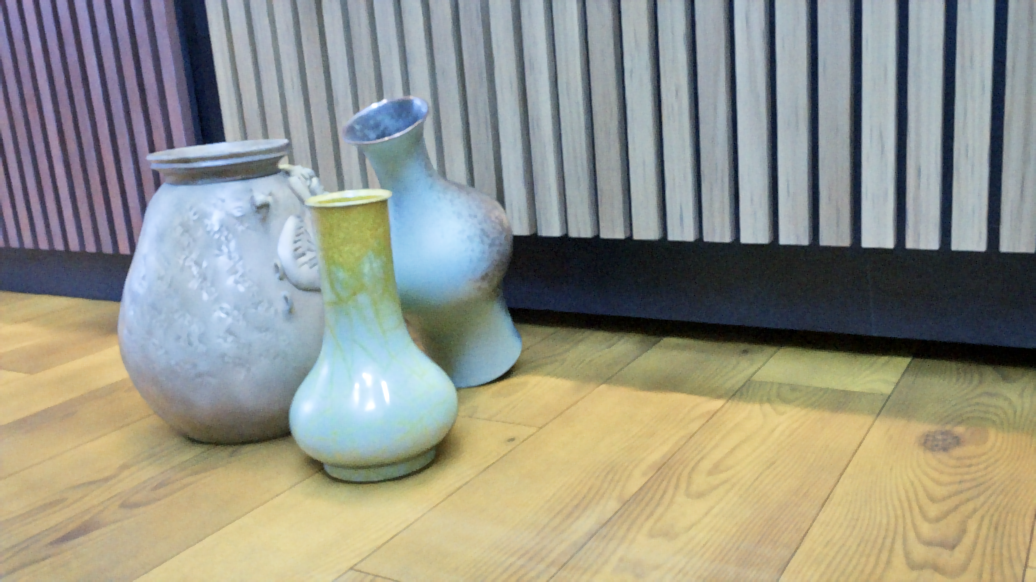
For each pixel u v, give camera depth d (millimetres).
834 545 693
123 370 1236
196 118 1397
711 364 1084
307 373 939
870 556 676
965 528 702
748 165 995
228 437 956
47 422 1071
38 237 1611
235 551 754
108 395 1144
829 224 968
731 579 661
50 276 1687
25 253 1707
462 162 1169
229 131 1350
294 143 1295
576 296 1215
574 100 1075
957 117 887
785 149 972
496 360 1066
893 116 914
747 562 680
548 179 1115
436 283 957
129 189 1467
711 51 985
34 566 756
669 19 999
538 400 1018
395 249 965
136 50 1400
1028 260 949
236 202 922
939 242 929
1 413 1112
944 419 890
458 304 980
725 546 704
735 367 1069
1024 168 870
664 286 1151
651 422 937
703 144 1013
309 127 1283
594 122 1069
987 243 916
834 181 955
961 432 860
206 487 873
